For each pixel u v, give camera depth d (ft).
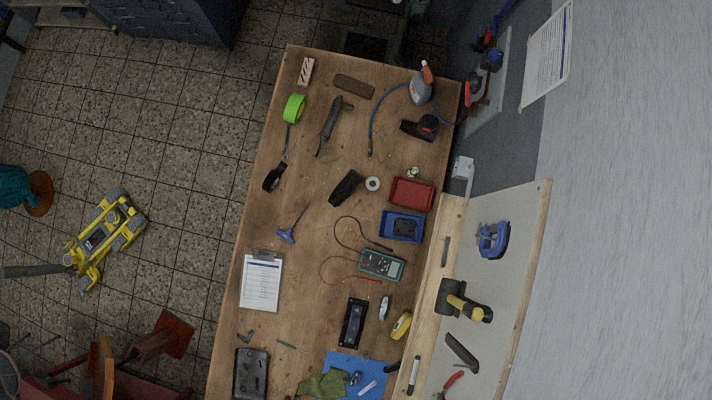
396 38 8.885
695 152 1.277
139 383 7.847
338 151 5.830
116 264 8.584
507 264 3.012
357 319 5.394
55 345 8.380
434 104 5.860
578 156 2.386
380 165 5.813
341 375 5.476
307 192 5.778
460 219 4.522
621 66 1.975
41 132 8.865
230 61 9.003
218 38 8.189
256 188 5.781
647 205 1.590
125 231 8.503
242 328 5.604
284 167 5.806
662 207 1.470
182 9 7.028
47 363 8.328
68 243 8.323
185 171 8.776
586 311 1.906
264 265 5.670
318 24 9.084
